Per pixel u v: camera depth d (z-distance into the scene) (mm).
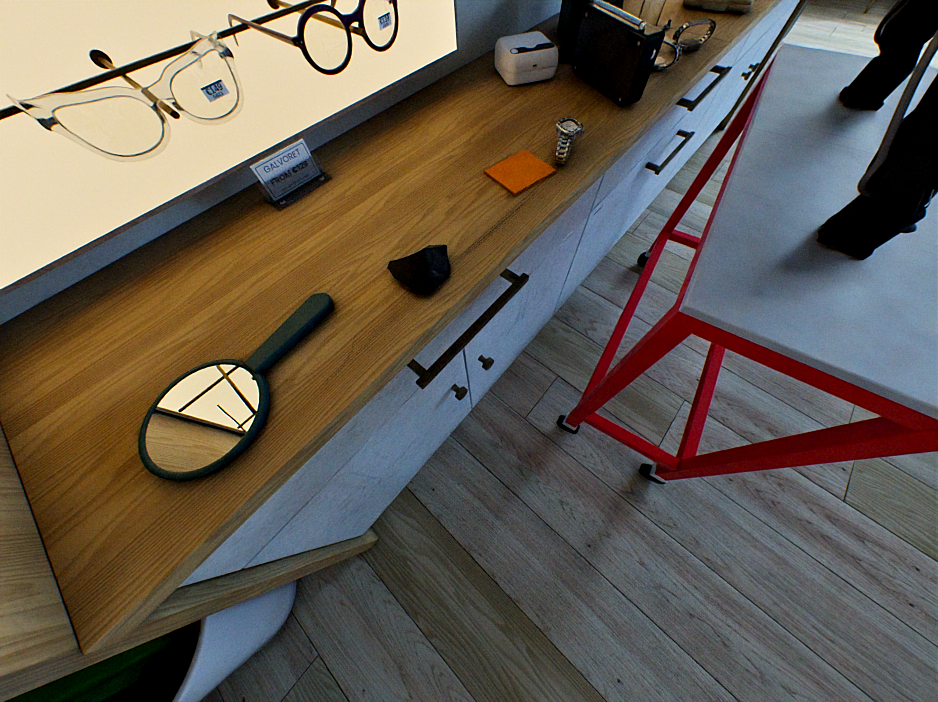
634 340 1164
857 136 523
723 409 1029
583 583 822
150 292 396
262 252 423
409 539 885
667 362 1117
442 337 473
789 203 451
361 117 573
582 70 611
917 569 812
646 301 1246
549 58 594
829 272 389
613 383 607
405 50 515
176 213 448
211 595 348
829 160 495
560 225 599
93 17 284
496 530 887
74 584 250
